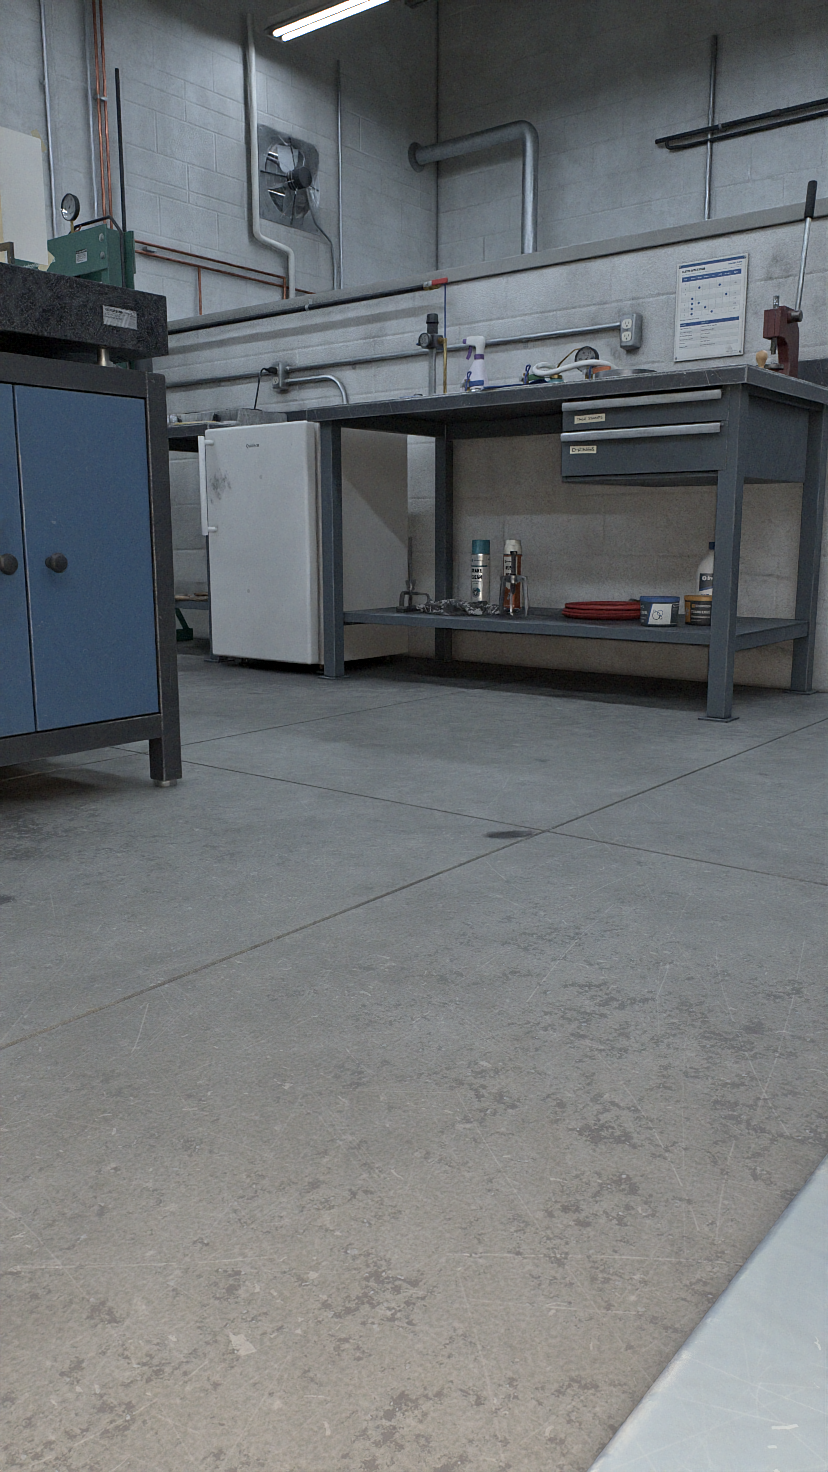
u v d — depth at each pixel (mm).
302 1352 655
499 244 7280
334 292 4288
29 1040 1059
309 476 3626
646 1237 760
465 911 1416
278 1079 982
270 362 4572
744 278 3300
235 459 3809
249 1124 907
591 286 3621
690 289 3408
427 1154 863
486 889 1503
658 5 6393
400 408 3288
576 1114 921
